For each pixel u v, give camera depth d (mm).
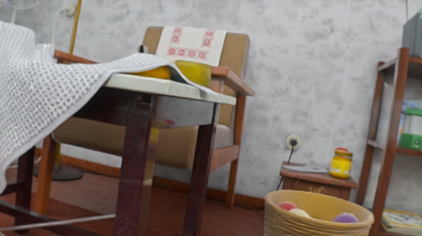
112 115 460
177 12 1754
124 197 451
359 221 1038
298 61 1594
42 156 1105
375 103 1462
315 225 875
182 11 1747
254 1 1648
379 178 1163
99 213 1249
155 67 465
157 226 1231
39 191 1101
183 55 1532
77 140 1053
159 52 1565
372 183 1501
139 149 445
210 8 1707
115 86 422
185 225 801
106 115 463
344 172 1264
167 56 1551
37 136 439
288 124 1607
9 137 454
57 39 1957
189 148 958
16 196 941
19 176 937
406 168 1458
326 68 1559
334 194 1255
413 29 1164
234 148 1372
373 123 1464
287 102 1608
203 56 1512
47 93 426
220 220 1397
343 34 1536
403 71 1128
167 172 1768
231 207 1570
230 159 1322
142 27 1807
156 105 451
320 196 1178
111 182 1720
